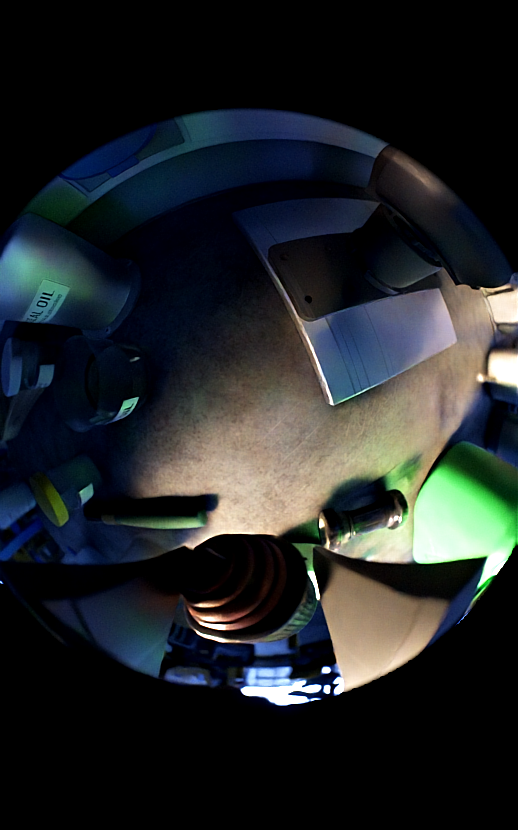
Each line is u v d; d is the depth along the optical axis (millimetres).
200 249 133
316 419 156
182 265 137
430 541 114
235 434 163
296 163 67
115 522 168
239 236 128
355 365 131
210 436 164
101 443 176
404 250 56
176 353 153
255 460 166
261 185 107
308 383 151
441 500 113
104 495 192
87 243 67
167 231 128
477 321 109
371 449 158
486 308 94
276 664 3067
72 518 221
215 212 122
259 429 161
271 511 176
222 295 141
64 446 184
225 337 148
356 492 168
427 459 157
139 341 152
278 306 141
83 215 56
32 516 1504
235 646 1813
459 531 66
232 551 58
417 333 120
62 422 177
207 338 149
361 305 119
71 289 74
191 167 62
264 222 111
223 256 134
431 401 144
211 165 65
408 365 127
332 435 158
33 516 1532
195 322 147
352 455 160
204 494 177
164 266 137
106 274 100
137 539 204
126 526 200
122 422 168
